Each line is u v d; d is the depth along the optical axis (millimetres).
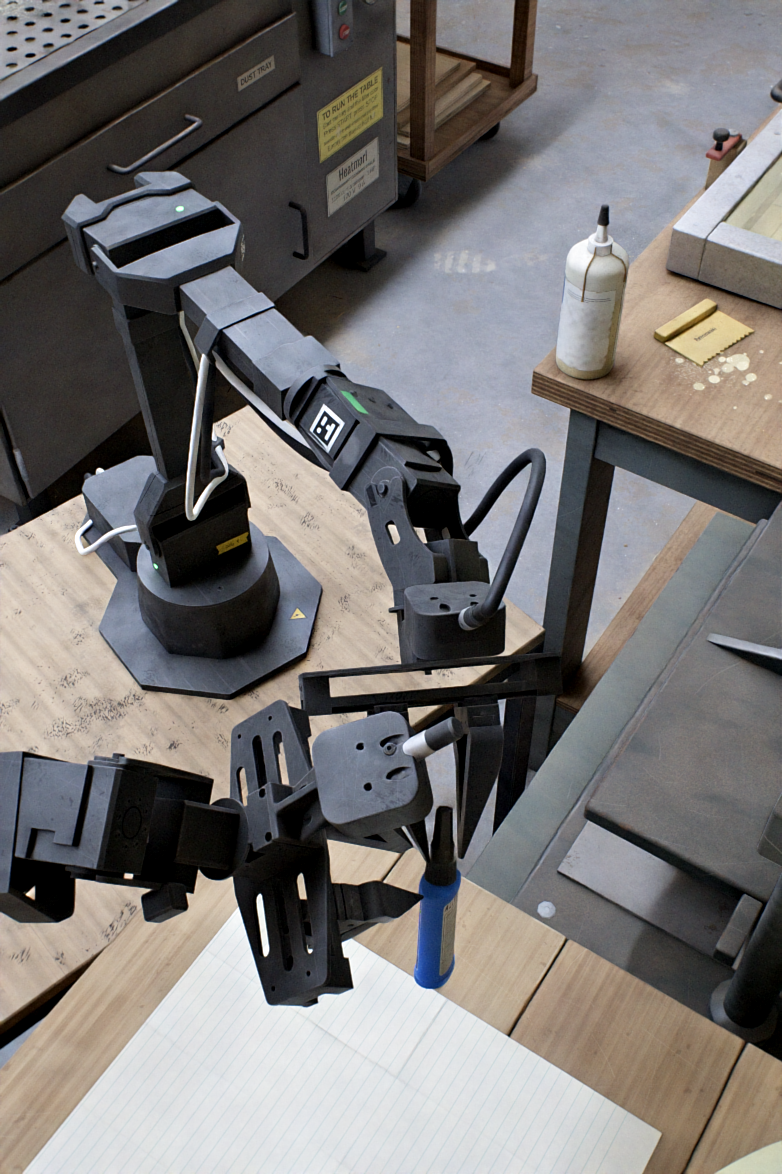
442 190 3267
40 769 549
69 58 1918
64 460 2289
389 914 630
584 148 3410
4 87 1856
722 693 1030
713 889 1026
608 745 1160
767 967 858
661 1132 813
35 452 2211
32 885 578
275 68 2335
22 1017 957
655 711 1018
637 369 1437
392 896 646
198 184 2285
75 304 2139
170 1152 805
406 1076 837
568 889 1031
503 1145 807
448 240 3110
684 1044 852
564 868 1040
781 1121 818
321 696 692
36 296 2052
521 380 2742
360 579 1243
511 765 1355
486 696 706
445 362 2785
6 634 1196
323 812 553
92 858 529
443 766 2068
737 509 1443
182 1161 801
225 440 1382
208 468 924
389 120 2778
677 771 980
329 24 2370
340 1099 827
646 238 3114
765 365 1441
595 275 1318
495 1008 869
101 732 1120
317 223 2704
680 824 948
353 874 939
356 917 619
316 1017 864
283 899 632
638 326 1492
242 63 2248
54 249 2044
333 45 2399
